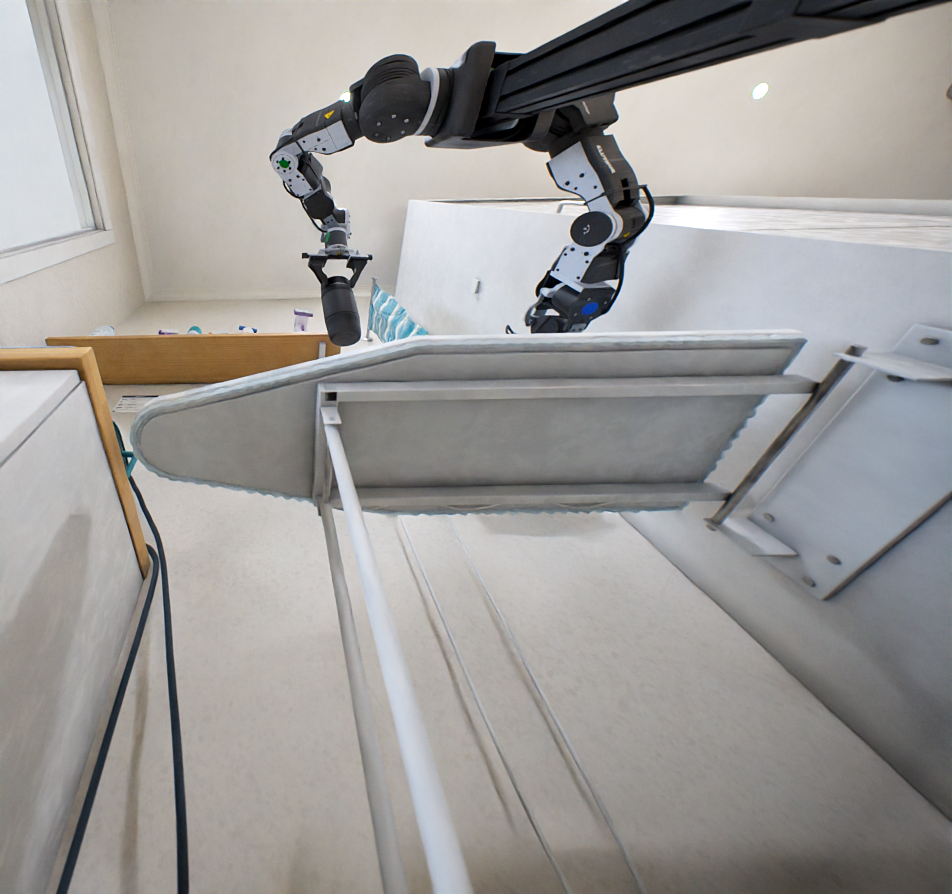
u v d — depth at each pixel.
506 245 0.988
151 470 0.476
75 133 1.370
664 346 0.399
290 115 1.682
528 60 0.401
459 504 0.477
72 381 0.386
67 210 1.869
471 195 1.841
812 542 0.431
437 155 1.759
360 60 1.590
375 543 0.635
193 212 1.875
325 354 1.114
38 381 0.372
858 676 0.404
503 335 0.406
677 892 0.319
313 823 0.358
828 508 0.418
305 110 1.673
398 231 1.921
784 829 0.349
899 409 0.369
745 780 0.378
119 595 0.489
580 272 0.534
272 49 1.571
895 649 0.380
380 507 0.501
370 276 2.033
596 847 0.342
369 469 0.475
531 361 0.401
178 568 0.600
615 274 0.533
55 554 0.347
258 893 0.323
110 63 1.577
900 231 0.574
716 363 0.403
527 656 0.480
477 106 0.466
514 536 0.643
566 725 0.419
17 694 0.293
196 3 1.502
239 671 0.471
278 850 0.344
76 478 0.387
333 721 0.425
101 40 1.523
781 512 0.456
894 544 0.379
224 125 1.700
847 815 0.356
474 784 0.379
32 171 1.786
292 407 0.429
